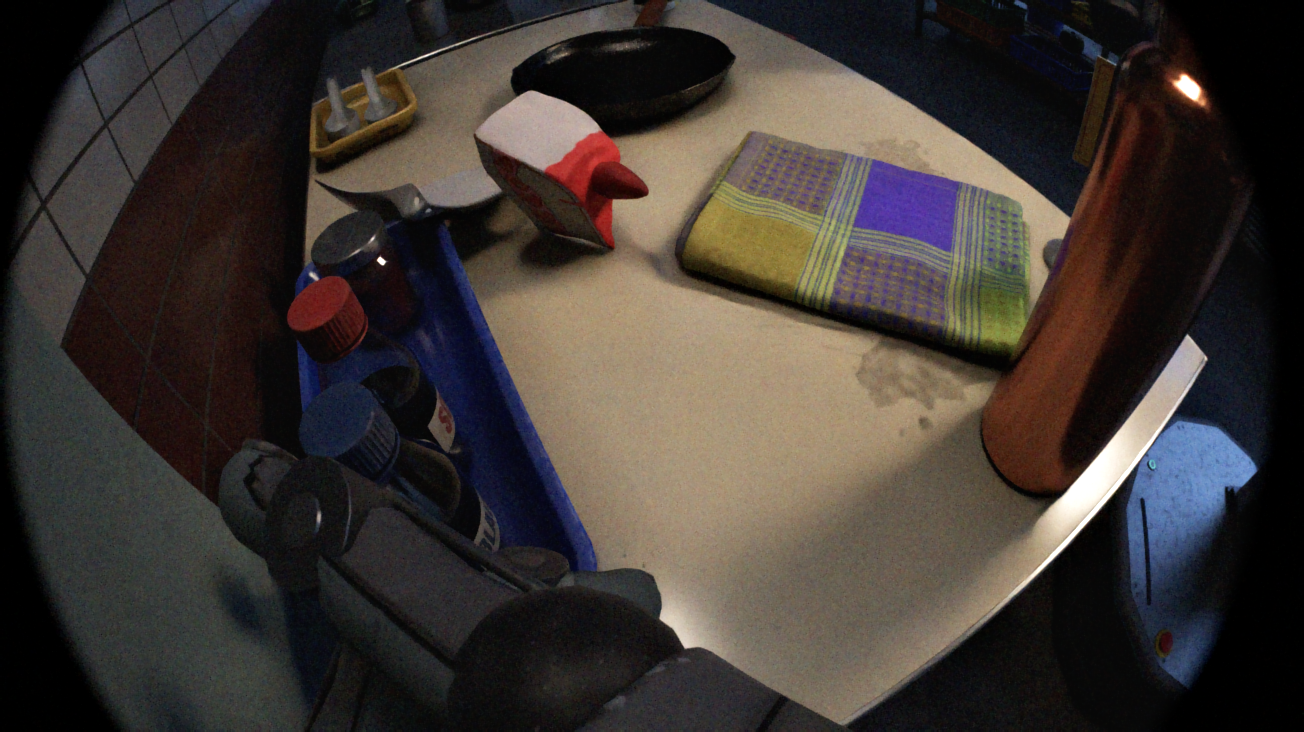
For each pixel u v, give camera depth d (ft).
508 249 1.381
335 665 0.252
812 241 1.216
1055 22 7.745
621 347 1.148
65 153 0.514
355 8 3.417
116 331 0.646
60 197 0.504
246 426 1.064
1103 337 0.567
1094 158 0.516
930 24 8.462
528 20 2.615
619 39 2.045
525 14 2.701
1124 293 0.510
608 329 1.181
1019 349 0.780
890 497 0.885
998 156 5.512
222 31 1.400
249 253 1.390
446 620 0.183
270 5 2.160
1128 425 0.872
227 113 1.398
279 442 1.213
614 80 1.900
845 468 0.930
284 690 0.732
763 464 0.956
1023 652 2.503
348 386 0.595
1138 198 0.438
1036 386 0.722
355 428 0.557
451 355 1.170
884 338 1.090
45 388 0.424
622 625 0.169
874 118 1.634
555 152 1.111
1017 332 0.964
